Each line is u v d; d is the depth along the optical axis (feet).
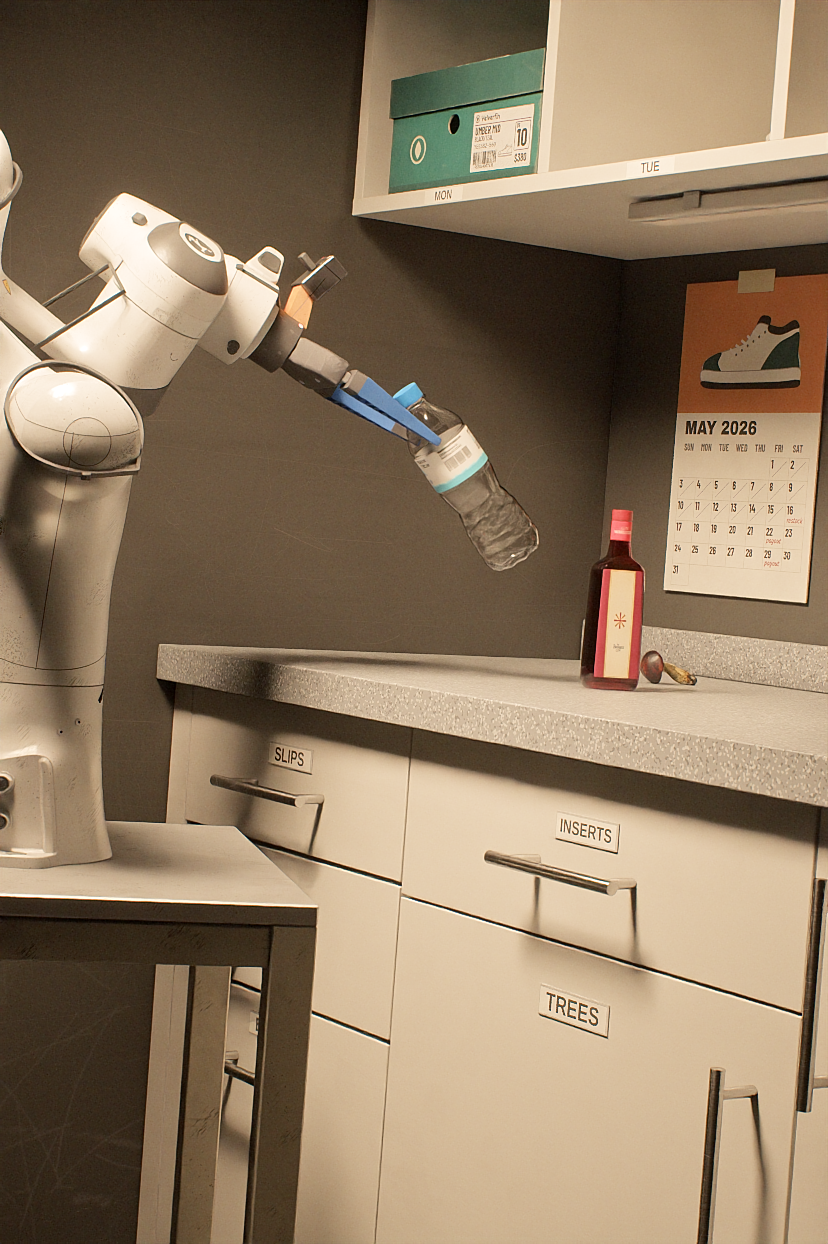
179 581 8.477
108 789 8.374
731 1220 5.979
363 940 7.415
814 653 8.412
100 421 5.930
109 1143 8.473
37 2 8.021
